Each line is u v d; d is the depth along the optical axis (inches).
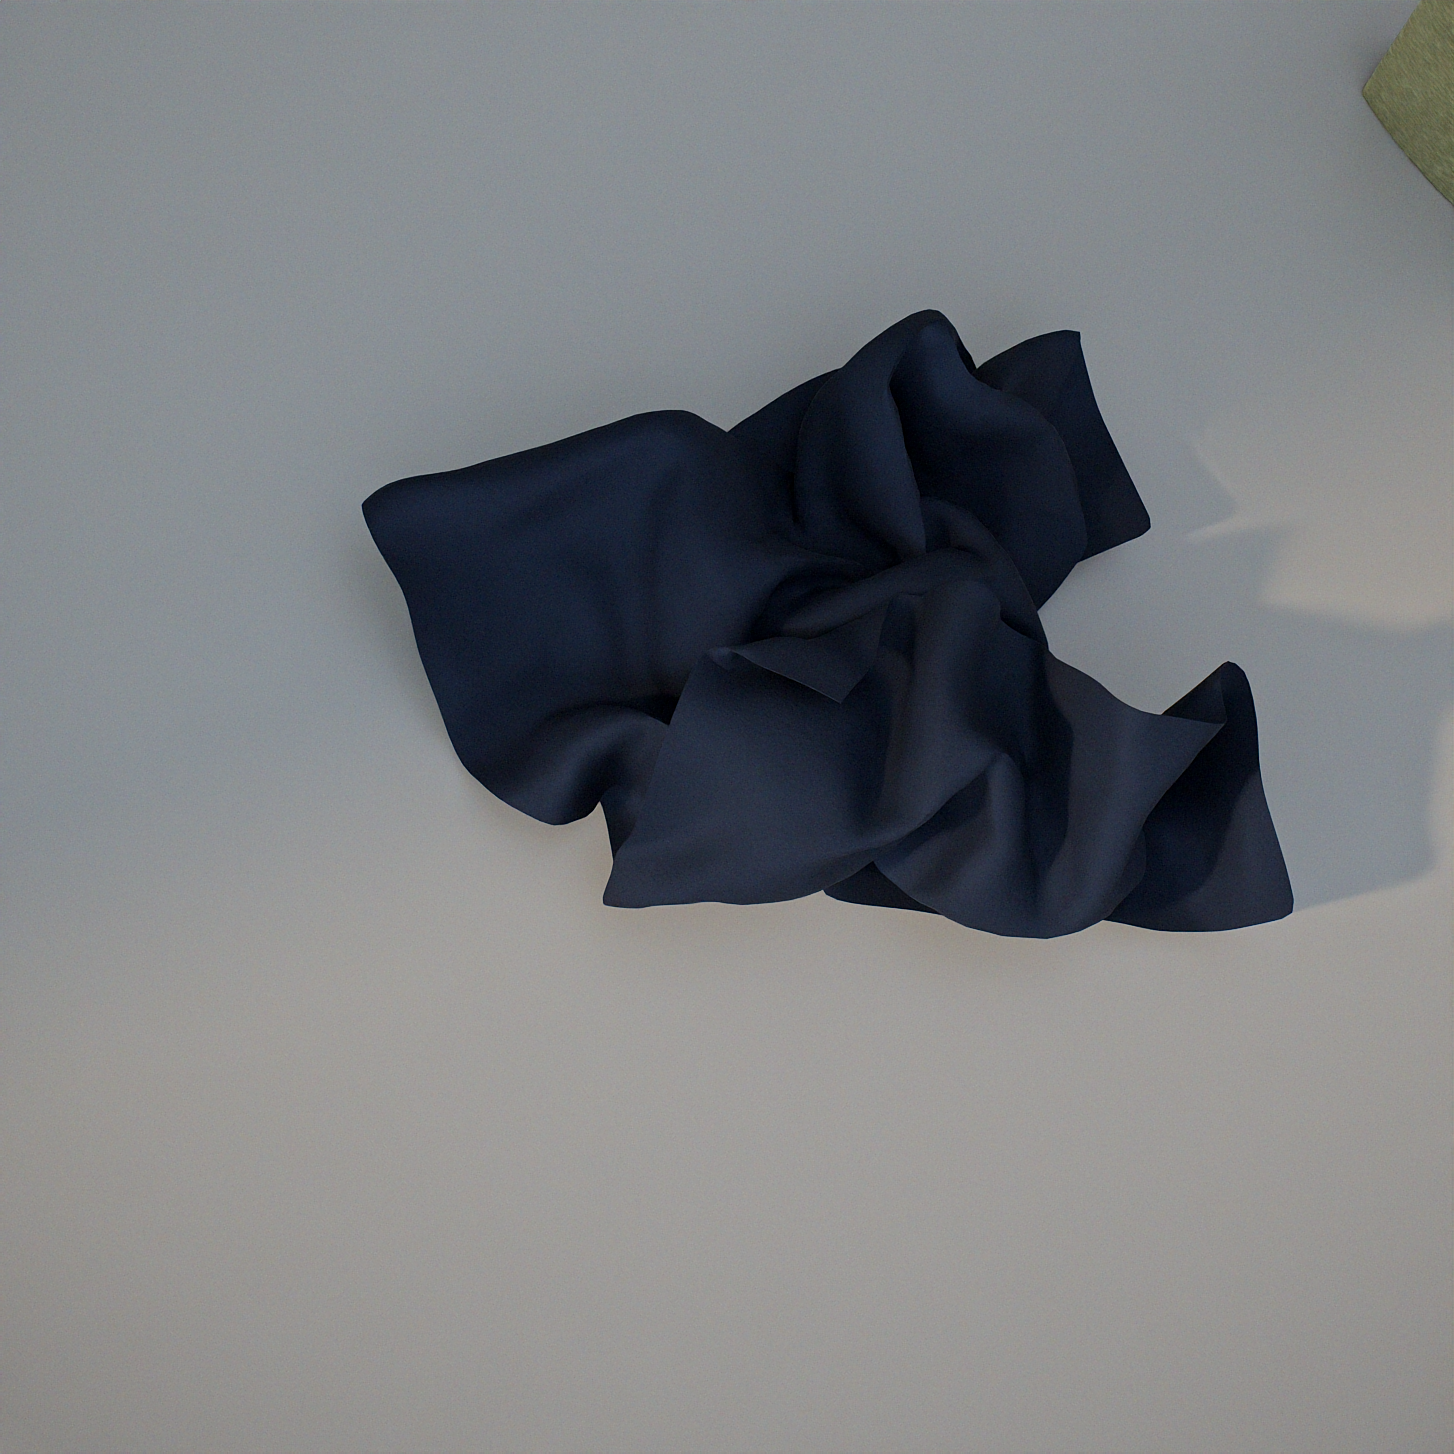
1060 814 18.28
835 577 18.76
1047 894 18.27
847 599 18.49
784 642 17.92
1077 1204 18.26
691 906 18.53
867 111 20.50
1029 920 18.22
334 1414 17.28
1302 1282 18.29
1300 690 19.54
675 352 19.72
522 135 20.09
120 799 18.27
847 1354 17.78
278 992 18.02
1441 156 20.65
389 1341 17.45
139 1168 17.58
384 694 18.71
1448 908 19.19
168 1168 17.60
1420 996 18.98
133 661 18.56
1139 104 20.80
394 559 18.45
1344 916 19.08
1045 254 20.32
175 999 17.92
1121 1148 18.40
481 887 18.39
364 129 19.94
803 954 18.53
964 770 17.71
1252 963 18.90
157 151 19.69
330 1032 17.98
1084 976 18.73
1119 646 19.47
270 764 18.47
